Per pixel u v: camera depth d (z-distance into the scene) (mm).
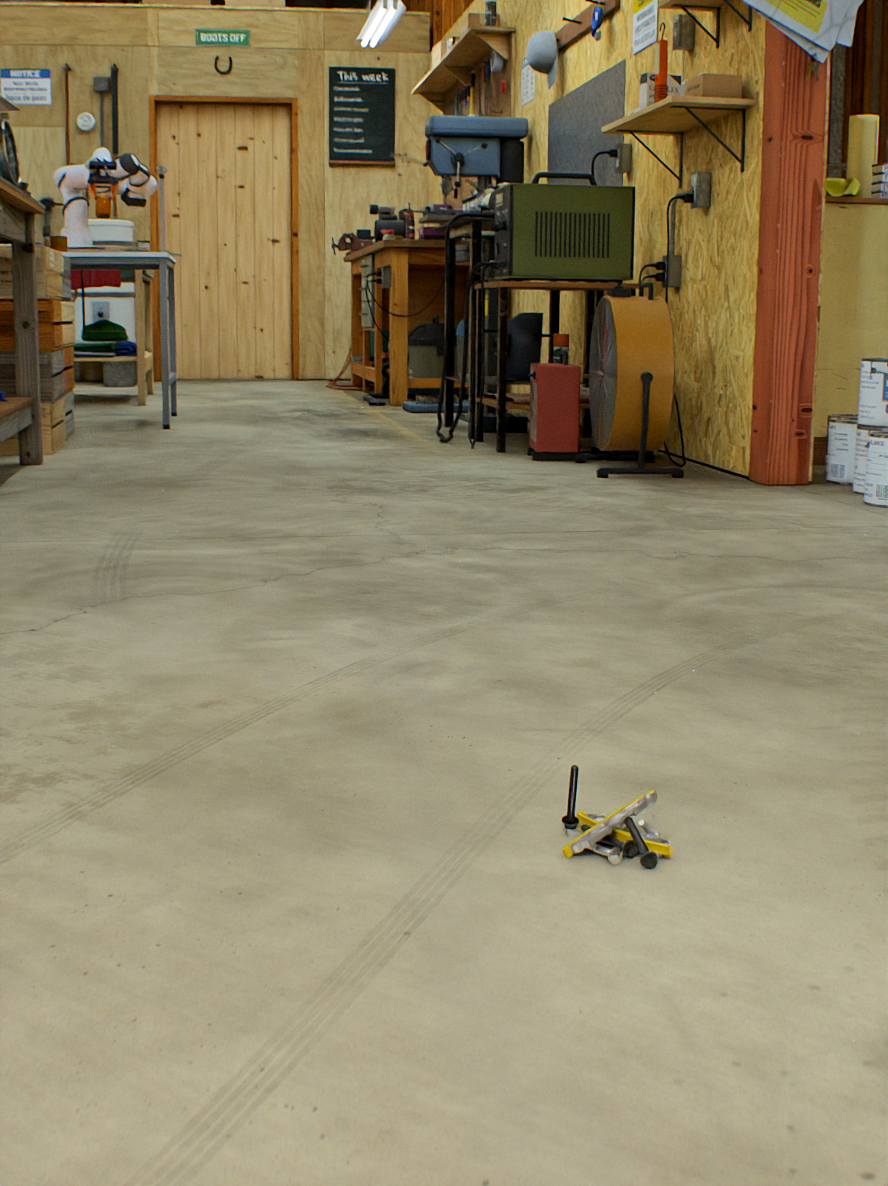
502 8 7553
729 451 4377
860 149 4717
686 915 1142
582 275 4961
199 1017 967
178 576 2618
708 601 2420
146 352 8357
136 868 1232
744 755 1566
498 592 2489
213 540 3038
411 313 8224
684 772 1507
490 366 6504
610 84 5548
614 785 1465
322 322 10344
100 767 1508
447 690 1836
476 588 2524
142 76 9808
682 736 1638
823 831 1330
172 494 3808
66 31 9666
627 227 4953
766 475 4089
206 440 5442
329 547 2957
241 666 1953
